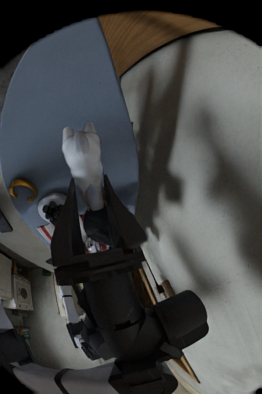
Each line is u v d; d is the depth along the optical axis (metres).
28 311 1.190
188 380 0.338
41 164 0.157
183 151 0.252
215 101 0.122
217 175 0.188
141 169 0.511
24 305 1.064
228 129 0.131
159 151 0.346
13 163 0.117
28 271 1.726
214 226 0.221
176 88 0.179
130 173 0.266
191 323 0.088
